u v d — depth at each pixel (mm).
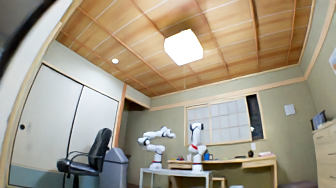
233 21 1533
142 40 1927
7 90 326
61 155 1611
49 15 428
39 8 313
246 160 1647
